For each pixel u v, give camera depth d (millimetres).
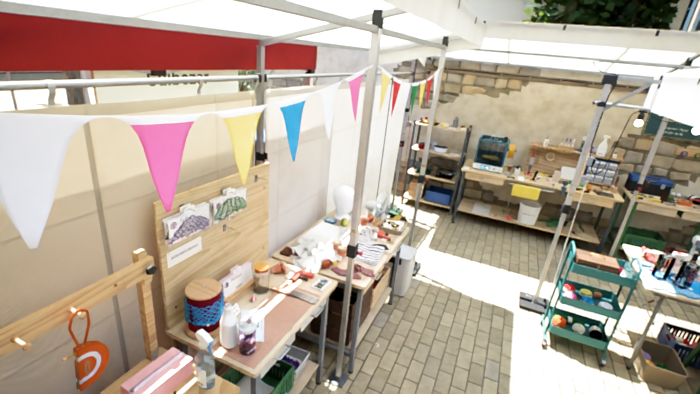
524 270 4121
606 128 4697
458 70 5199
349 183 3713
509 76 4959
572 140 4889
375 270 2447
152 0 1170
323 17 1257
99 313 1508
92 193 1366
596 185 4689
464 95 5278
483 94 5171
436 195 5427
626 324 3380
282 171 2516
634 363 2926
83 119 637
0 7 1002
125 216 1512
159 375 1423
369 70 1789
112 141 1388
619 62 3737
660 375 2696
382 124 4138
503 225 5235
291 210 2757
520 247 4648
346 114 3260
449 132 5521
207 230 1828
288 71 6341
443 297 3518
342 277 2337
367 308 2815
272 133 2306
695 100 2056
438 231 4863
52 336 1355
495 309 3416
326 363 2653
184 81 1607
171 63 1785
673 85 2420
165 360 1491
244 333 1588
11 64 1227
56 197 1257
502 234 4952
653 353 2958
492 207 5316
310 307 1993
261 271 2003
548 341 3075
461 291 3639
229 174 2033
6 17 1190
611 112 4627
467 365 2753
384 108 4072
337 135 3188
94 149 1334
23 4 1045
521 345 3003
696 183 4485
